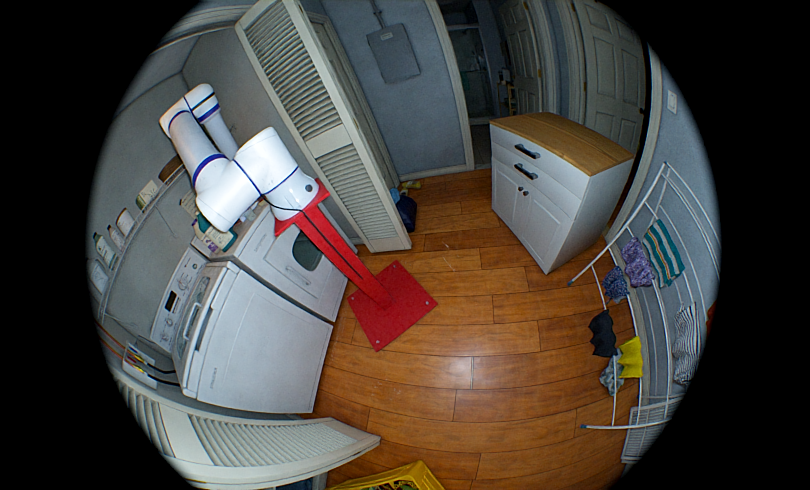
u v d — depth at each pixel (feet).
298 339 3.085
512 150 2.972
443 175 6.866
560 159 1.926
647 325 1.289
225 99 2.135
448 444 2.018
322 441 1.622
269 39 1.178
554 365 2.254
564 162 1.876
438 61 3.700
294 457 0.990
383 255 5.237
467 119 5.029
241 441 0.753
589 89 2.210
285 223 1.773
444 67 3.827
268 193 1.615
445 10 4.914
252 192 1.410
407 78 4.274
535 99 4.287
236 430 0.897
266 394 2.044
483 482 1.258
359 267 2.972
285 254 2.992
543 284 3.271
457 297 3.816
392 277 4.622
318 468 0.985
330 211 4.881
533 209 3.121
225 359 1.618
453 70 3.829
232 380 1.583
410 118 5.369
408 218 5.139
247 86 2.049
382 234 4.686
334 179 3.512
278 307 2.798
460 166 6.496
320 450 1.377
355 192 3.723
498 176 3.941
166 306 1.539
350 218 4.336
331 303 4.201
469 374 2.776
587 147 1.786
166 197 1.834
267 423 1.451
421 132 5.727
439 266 4.445
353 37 3.178
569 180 1.927
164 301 1.525
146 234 1.356
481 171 6.338
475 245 4.476
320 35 2.615
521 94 5.264
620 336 1.794
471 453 1.776
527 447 1.475
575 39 1.266
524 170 2.770
